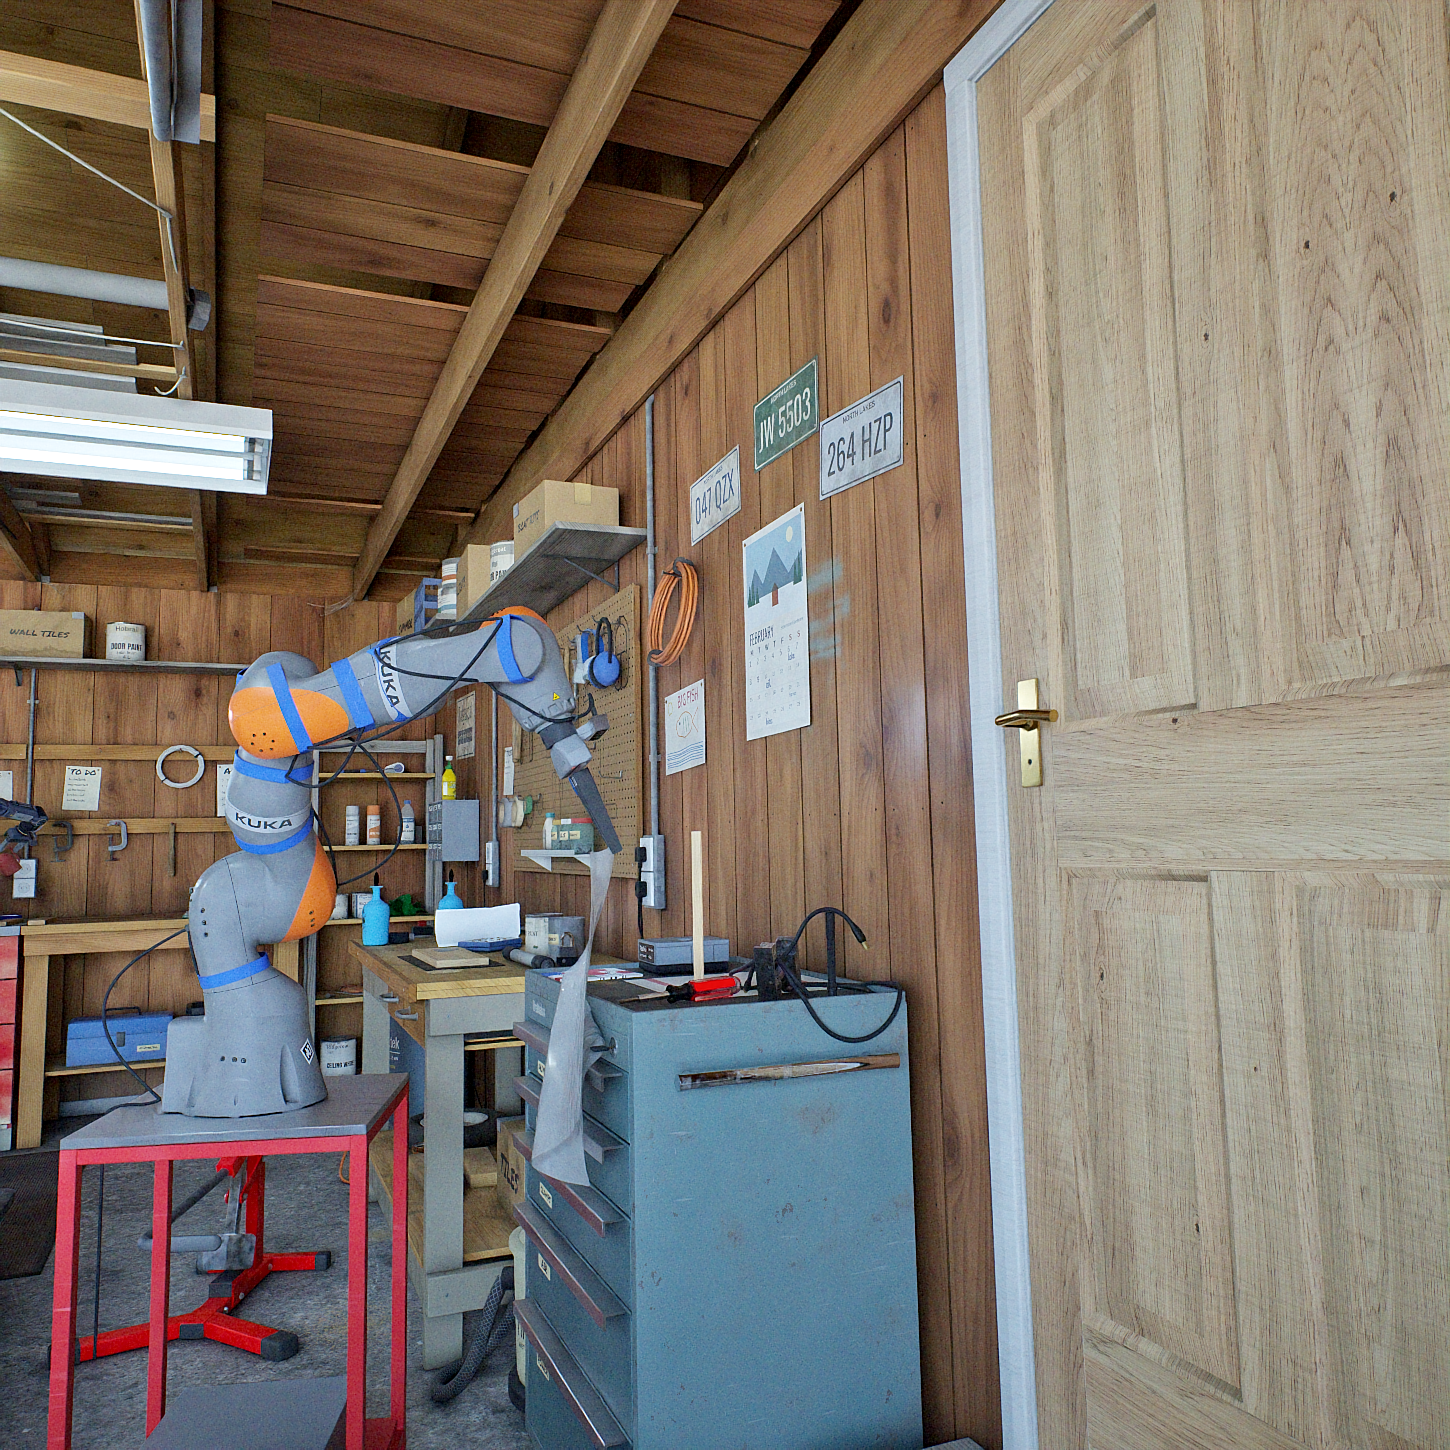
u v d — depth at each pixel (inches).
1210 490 53.07
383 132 157.90
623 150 148.86
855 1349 70.19
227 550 241.41
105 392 132.99
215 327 177.93
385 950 147.56
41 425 134.52
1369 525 45.79
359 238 115.48
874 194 81.62
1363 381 46.18
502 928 150.41
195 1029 80.44
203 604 236.77
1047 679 63.33
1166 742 55.22
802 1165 70.07
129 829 226.79
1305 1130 48.10
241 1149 73.74
